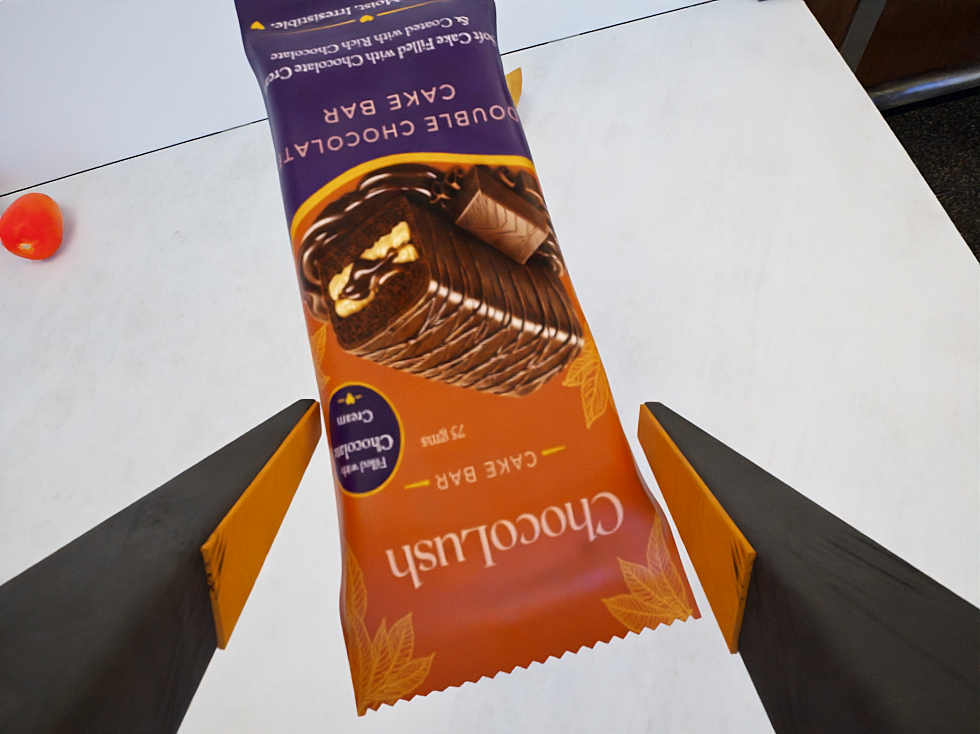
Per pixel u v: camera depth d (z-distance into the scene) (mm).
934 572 365
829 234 469
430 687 132
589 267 489
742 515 101
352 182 157
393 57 170
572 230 506
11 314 561
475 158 161
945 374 413
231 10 513
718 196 498
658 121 539
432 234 153
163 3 497
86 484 476
